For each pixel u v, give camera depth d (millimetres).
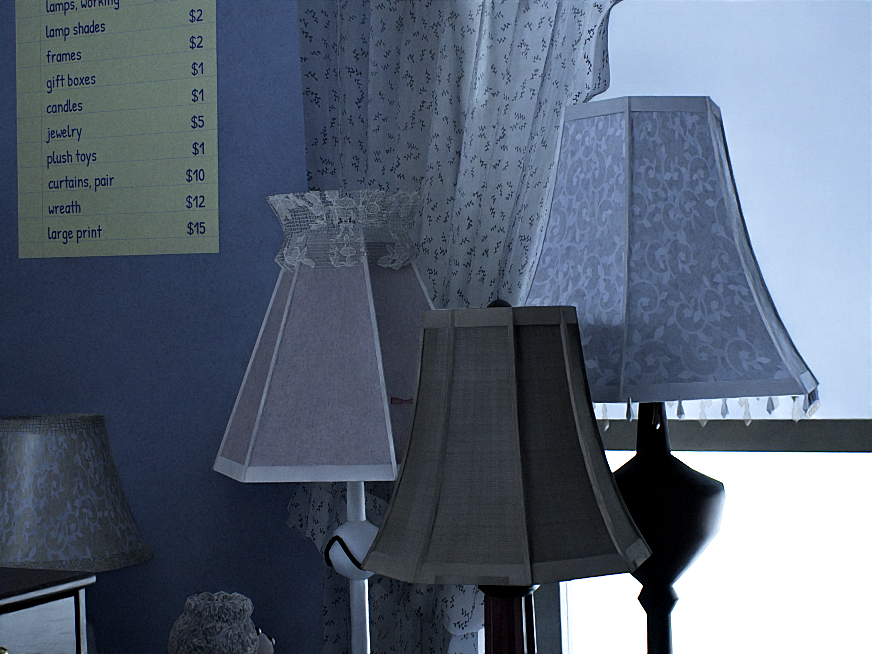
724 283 1160
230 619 1190
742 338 1146
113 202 1753
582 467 1011
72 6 1775
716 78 1495
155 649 1738
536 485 991
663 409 1230
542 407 1008
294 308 1277
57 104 1787
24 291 1815
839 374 1447
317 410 1244
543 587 1634
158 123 1724
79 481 1369
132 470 1748
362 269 1276
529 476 991
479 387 1007
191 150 1704
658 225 1162
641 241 1156
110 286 1758
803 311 1461
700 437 1505
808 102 1456
